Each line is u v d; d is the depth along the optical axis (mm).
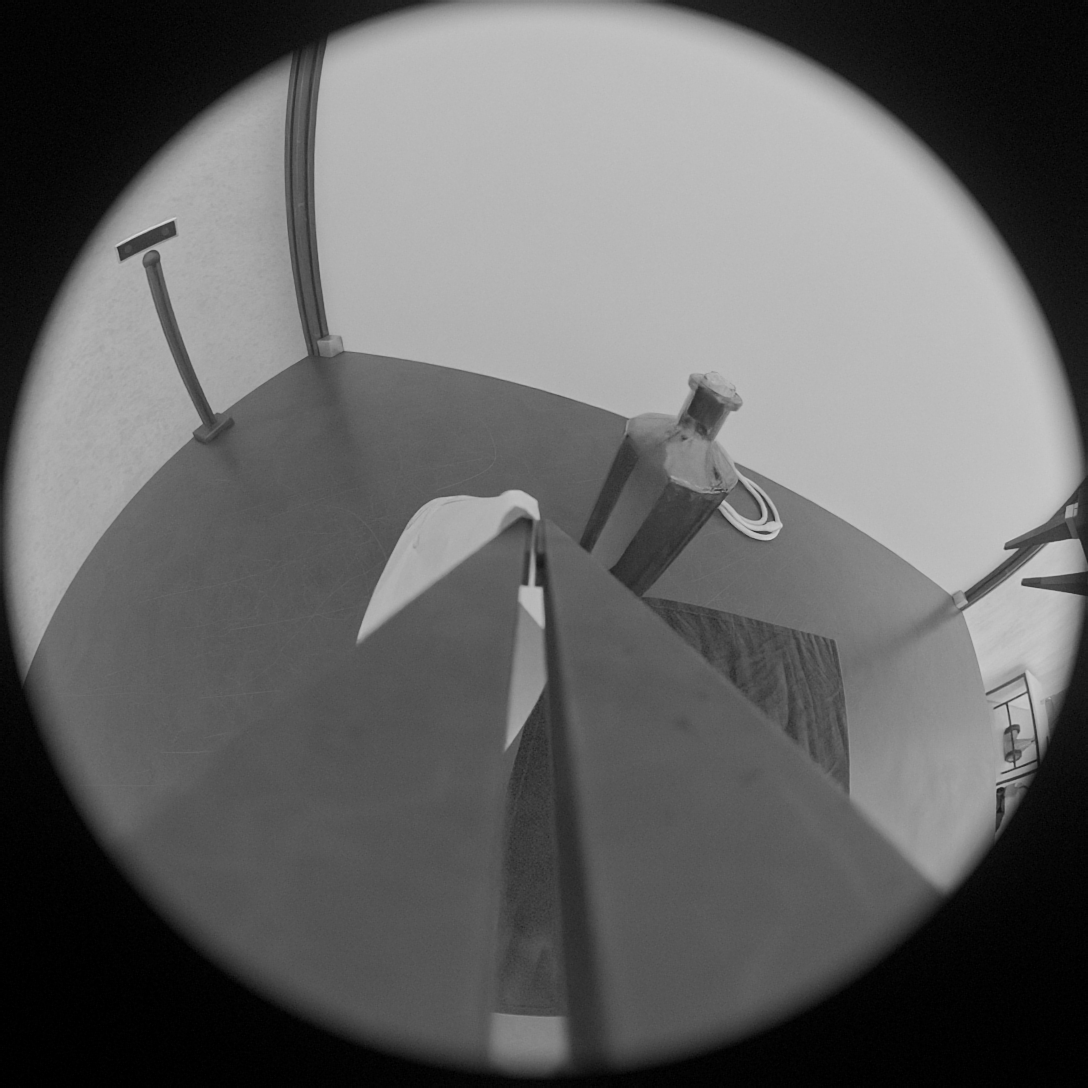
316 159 202
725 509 381
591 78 118
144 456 258
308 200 256
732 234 237
